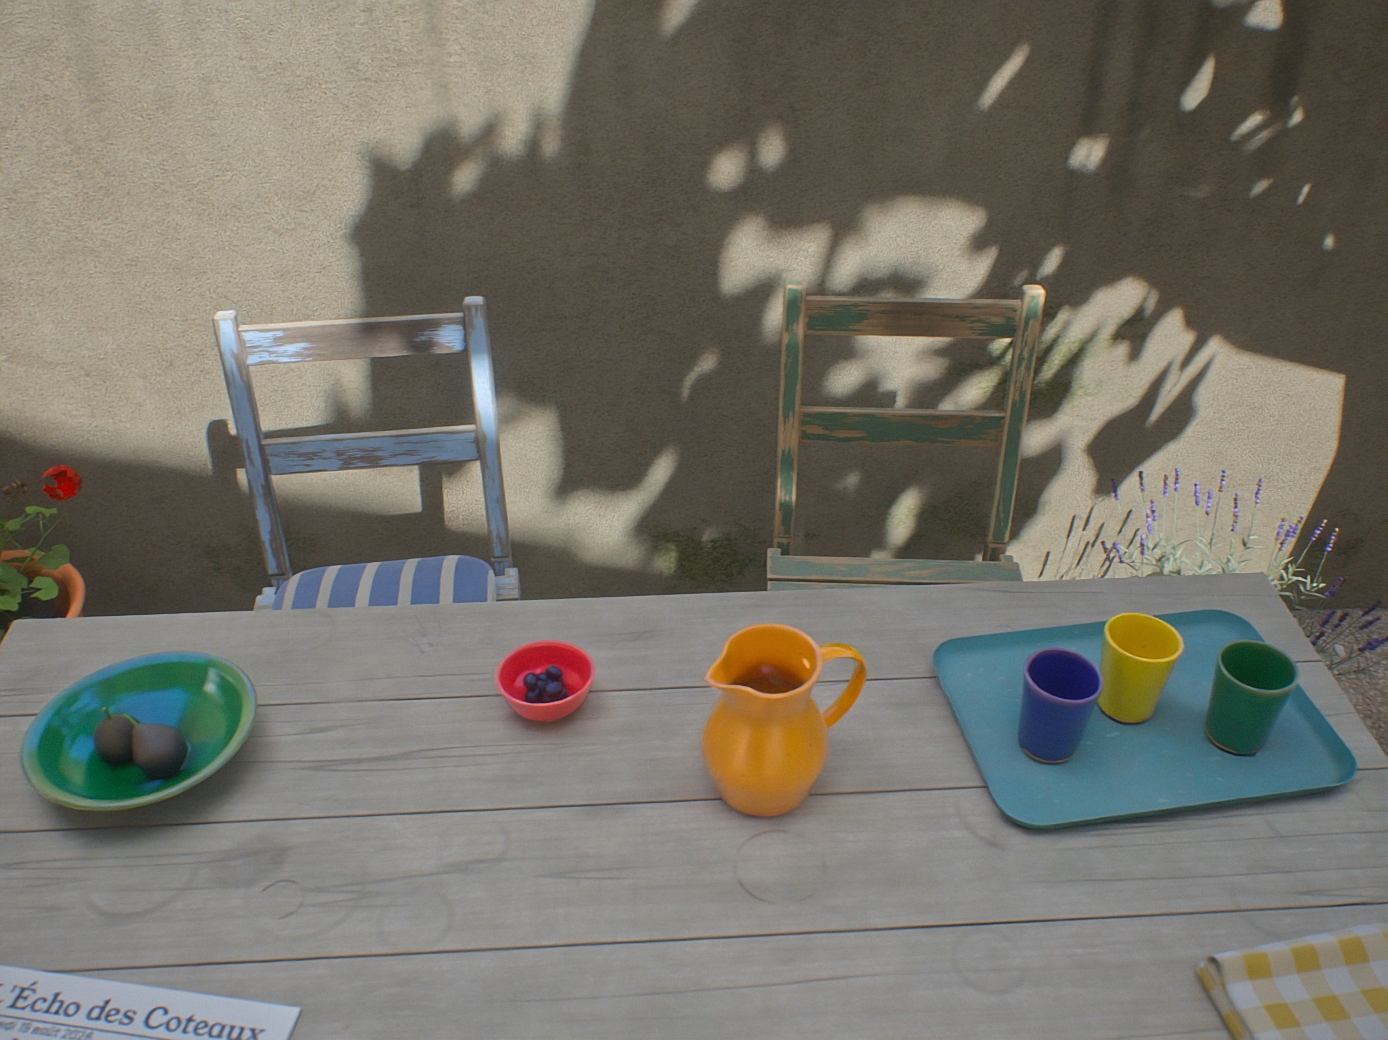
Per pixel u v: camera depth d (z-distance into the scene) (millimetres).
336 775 1290
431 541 2389
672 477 2335
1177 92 1963
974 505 2416
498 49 1863
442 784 1281
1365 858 1208
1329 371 2285
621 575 2466
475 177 1975
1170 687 1392
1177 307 2188
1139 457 2373
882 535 2446
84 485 2268
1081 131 1991
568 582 2468
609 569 2455
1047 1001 1087
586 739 1331
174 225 1992
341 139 1927
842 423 1983
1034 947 1129
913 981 1102
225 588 2425
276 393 2181
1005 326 1894
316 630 1468
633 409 2243
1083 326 2199
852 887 1181
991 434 1983
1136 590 1528
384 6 1818
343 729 1342
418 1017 1074
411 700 1377
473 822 1242
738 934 1141
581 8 1836
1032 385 2264
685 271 2092
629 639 1456
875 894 1175
